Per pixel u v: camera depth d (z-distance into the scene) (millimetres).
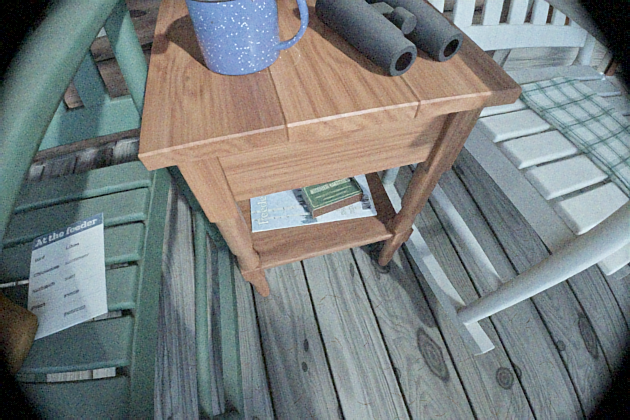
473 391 621
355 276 765
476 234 827
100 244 350
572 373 625
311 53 327
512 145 432
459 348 671
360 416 602
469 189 909
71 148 973
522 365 644
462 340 680
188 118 271
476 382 630
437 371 646
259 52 289
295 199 663
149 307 344
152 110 279
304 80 300
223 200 362
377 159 394
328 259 789
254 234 622
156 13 714
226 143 264
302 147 338
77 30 181
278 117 271
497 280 500
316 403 616
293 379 641
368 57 306
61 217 378
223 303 683
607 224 277
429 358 661
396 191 905
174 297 735
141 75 376
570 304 715
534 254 793
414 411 604
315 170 379
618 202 363
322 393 626
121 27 329
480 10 961
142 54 368
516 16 521
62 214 381
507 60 1144
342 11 307
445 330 693
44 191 408
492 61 326
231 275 724
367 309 721
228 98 286
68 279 322
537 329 686
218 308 722
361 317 711
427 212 865
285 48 301
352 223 636
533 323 694
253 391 628
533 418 581
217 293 742
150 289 357
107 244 351
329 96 286
